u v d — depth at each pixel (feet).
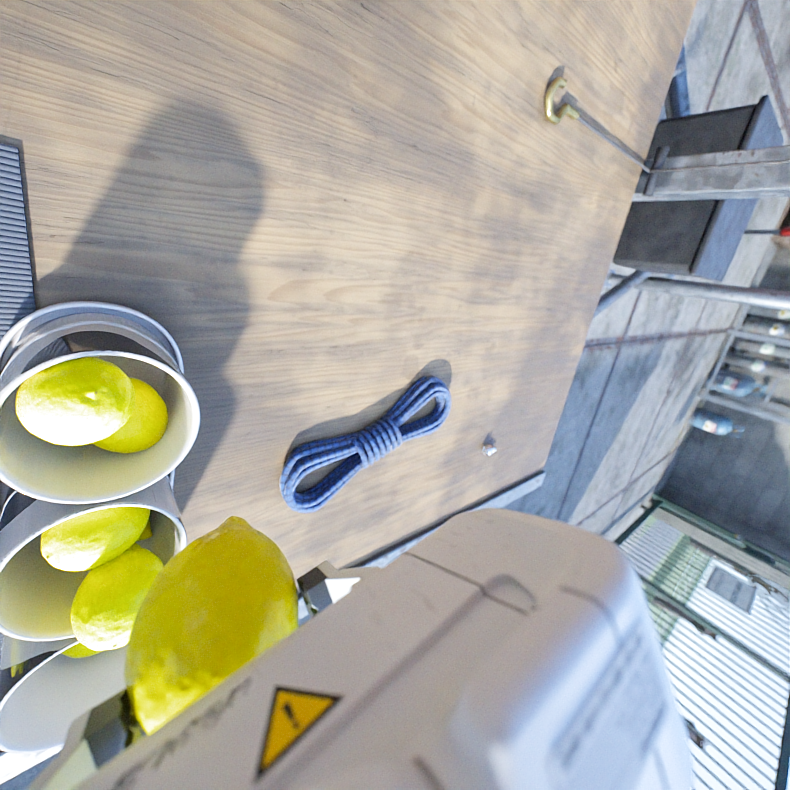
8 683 0.846
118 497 0.844
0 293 0.886
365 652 0.285
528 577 0.307
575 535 0.311
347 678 0.267
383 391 1.830
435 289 1.805
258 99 1.081
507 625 0.277
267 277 1.279
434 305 1.840
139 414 0.914
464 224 1.772
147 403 0.938
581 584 0.245
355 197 1.377
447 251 1.765
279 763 0.222
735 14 6.272
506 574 0.322
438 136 1.508
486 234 1.893
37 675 1.056
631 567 0.259
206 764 0.236
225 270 1.188
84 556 0.827
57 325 0.868
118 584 0.839
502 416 2.682
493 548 0.363
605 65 2.007
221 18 0.968
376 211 1.452
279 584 0.440
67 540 0.813
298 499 1.649
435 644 0.281
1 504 1.000
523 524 0.365
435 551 0.391
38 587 0.928
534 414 3.005
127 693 0.385
